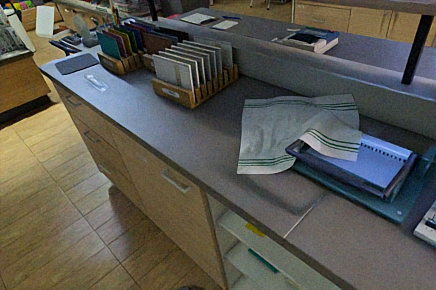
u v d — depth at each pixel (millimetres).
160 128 1024
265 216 698
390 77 904
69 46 1934
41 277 1635
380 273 569
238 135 949
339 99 993
